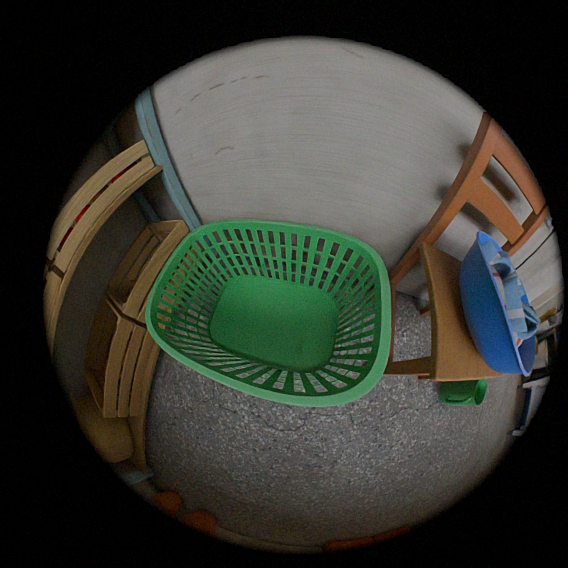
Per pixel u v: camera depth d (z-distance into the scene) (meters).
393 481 0.206
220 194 0.353
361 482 0.228
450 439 0.244
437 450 0.236
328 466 0.275
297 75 0.068
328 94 0.101
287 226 0.337
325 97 0.108
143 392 0.274
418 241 0.263
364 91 0.080
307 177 0.277
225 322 0.480
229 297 0.521
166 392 0.347
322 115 0.144
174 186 0.278
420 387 0.382
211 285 0.459
